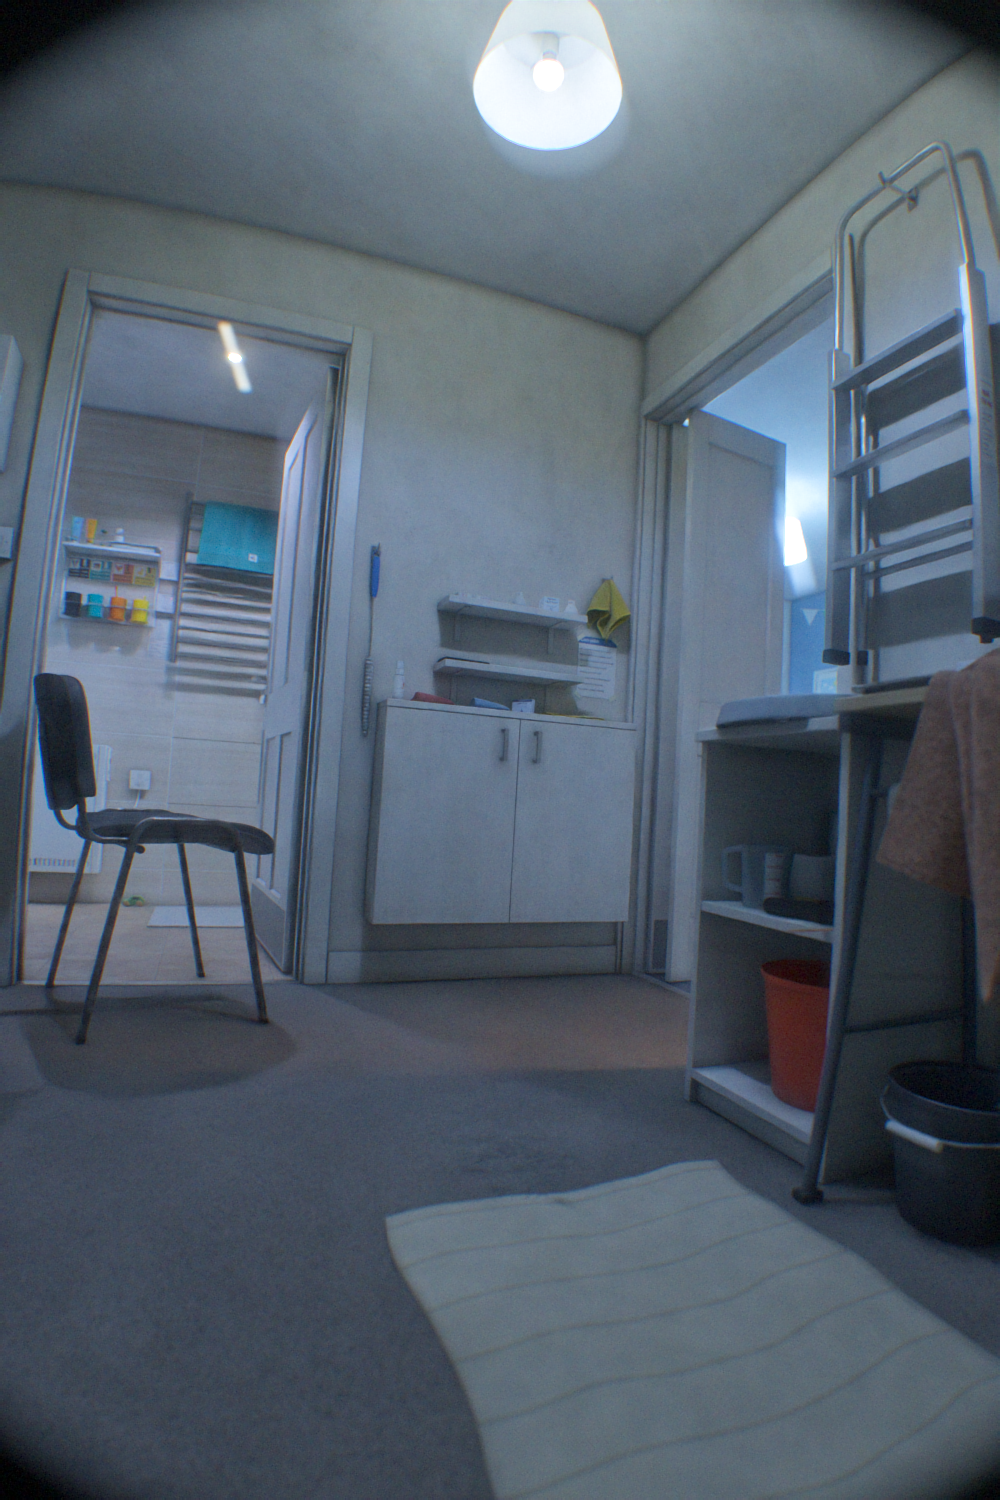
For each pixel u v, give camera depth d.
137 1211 0.922
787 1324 0.770
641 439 2.646
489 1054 1.668
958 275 1.445
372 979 2.247
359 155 1.883
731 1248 0.929
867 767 1.121
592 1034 1.856
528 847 2.313
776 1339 0.745
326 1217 0.961
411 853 2.174
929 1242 0.933
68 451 2.015
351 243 2.250
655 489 2.649
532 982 2.363
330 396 2.378
